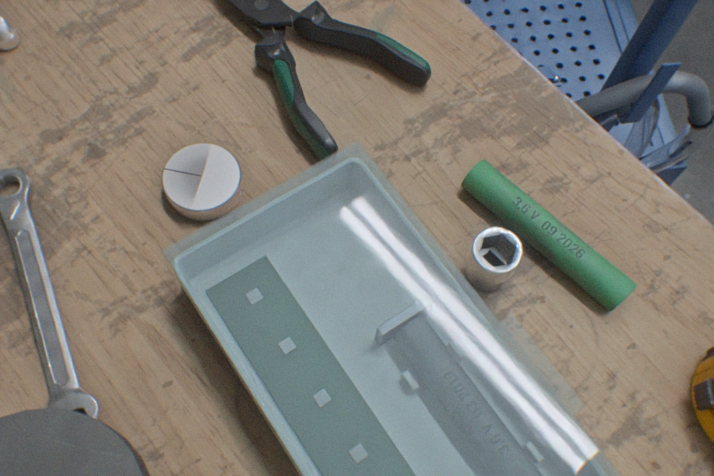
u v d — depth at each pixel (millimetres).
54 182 472
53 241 457
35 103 494
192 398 422
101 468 364
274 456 411
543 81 514
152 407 420
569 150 494
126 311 441
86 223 462
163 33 520
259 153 485
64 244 456
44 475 362
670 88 908
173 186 456
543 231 447
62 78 503
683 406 430
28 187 460
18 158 478
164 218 465
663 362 439
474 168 461
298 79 492
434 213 473
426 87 510
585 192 482
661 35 860
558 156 492
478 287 449
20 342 432
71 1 527
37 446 367
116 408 419
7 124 487
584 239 469
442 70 516
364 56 515
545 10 1454
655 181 486
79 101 496
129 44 515
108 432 370
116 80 503
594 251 444
